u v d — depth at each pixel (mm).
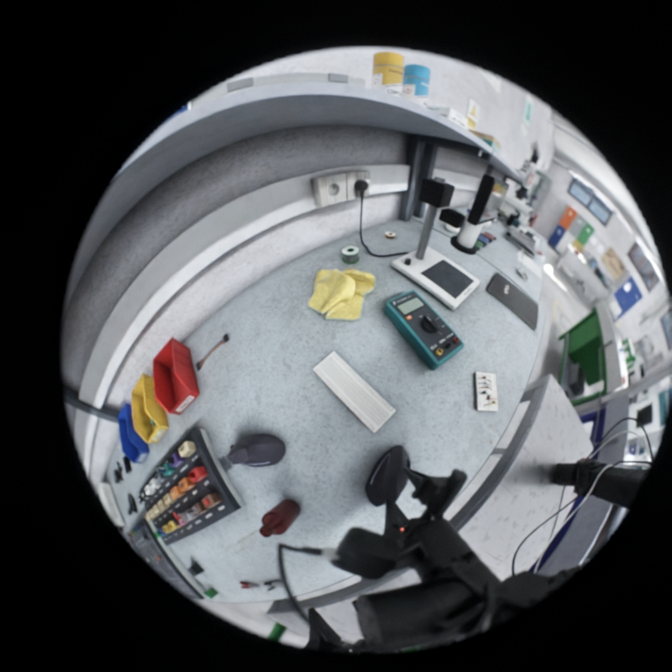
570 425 243
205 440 239
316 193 322
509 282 473
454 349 319
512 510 179
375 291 428
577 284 2419
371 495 228
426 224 359
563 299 1917
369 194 436
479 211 204
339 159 304
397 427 291
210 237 239
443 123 112
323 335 369
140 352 232
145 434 187
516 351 364
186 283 280
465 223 279
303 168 277
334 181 305
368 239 546
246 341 359
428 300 421
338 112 102
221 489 185
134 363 220
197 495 165
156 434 208
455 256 527
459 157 475
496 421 290
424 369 340
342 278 378
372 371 336
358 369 337
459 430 286
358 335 371
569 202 1644
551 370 1291
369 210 534
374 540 85
